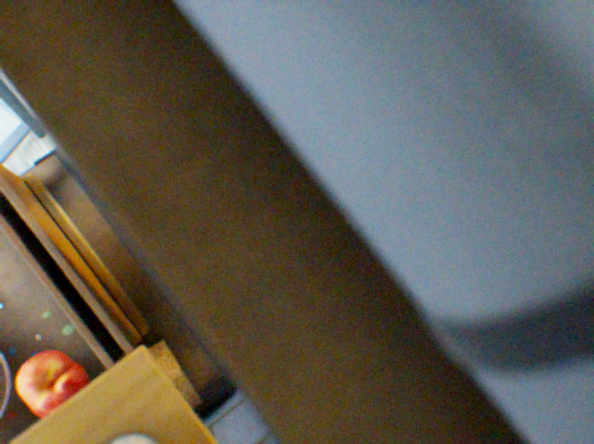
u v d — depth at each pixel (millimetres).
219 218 249
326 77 168
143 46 250
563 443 188
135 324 873
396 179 172
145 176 246
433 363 260
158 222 245
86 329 707
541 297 165
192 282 245
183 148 249
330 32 162
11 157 1774
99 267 871
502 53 151
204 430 492
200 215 248
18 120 1681
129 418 482
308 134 189
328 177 198
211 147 252
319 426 249
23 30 242
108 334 811
